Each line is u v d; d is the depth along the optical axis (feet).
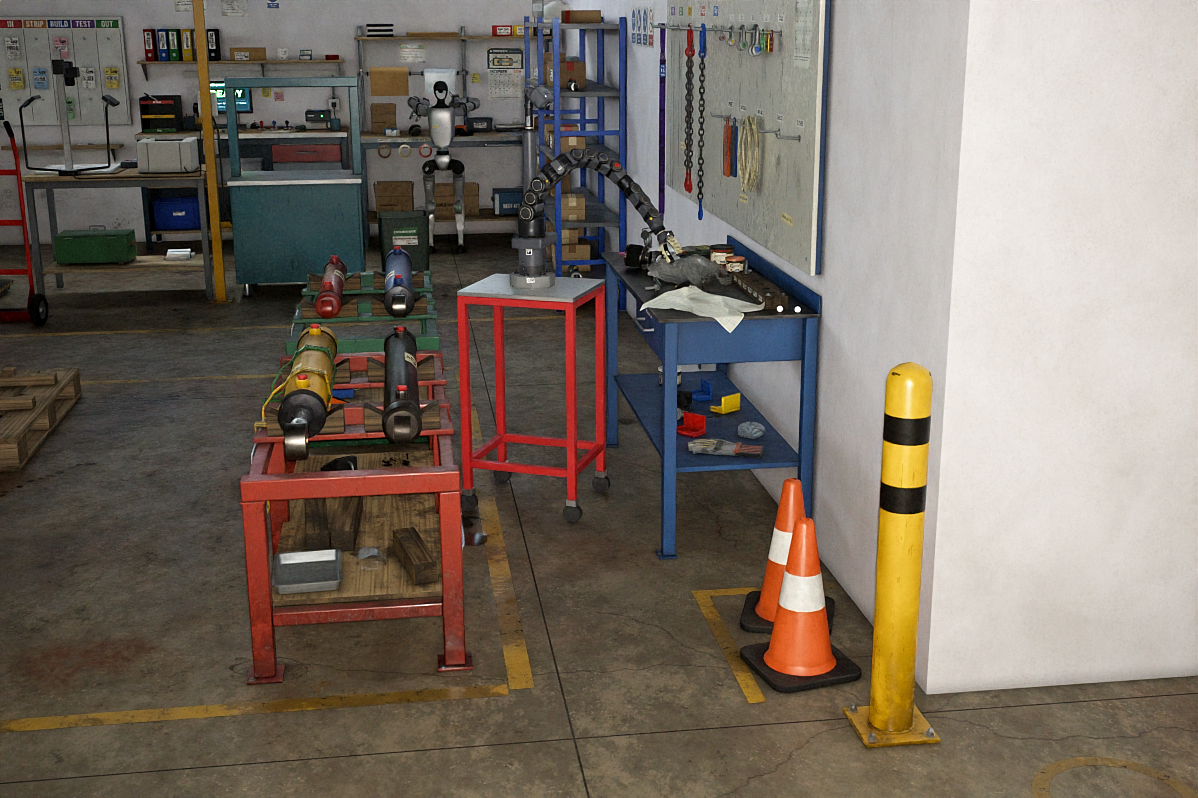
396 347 15.686
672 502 15.858
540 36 30.535
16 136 37.039
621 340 26.563
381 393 20.234
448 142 35.473
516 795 11.182
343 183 30.177
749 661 13.321
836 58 14.630
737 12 18.139
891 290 13.263
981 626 12.695
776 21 16.313
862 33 13.789
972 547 12.473
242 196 30.012
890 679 11.916
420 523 15.092
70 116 36.960
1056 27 11.348
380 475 12.759
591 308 29.429
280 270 30.533
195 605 14.791
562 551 16.210
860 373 14.269
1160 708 12.540
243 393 22.988
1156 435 12.440
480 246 37.239
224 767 11.624
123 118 37.233
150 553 16.217
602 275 30.215
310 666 13.399
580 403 22.314
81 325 28.025
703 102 19.636
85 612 14.637
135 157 37.595
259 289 31.588
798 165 15.653
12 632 14.179
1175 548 12.767
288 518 15.163
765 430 16.973
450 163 35.661
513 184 39.202
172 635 14.084
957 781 11.364
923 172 12.334
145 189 36.139
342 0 37.295
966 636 12.701
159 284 32.208
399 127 38.359
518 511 17.512
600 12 29.579
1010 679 12.883
